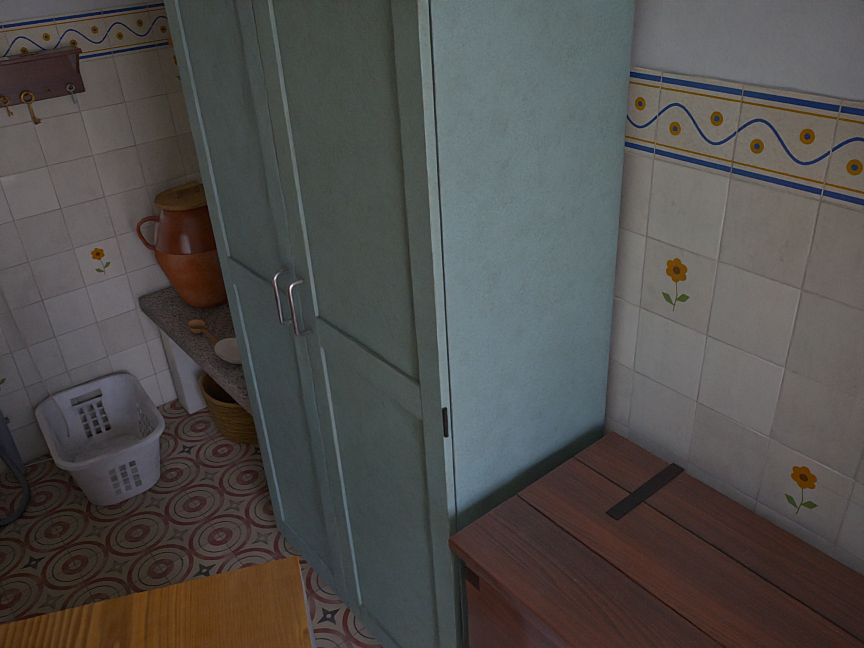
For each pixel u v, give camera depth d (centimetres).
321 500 196.5
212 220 186.1
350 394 160.4
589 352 153.1
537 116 119.3
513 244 126.6
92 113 255.0
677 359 146.3
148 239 283.0
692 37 120.6
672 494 142.0
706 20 117.8
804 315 122.1
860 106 104.4
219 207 180.8
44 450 287.1
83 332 280.2
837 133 108.1
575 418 158.8
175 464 278.7
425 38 100.9
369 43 110.8
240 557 237.9
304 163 139.8
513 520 138.5
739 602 120.4
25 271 259.7
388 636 193.8
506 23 108.5
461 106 108.8
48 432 259.8
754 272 126.5
